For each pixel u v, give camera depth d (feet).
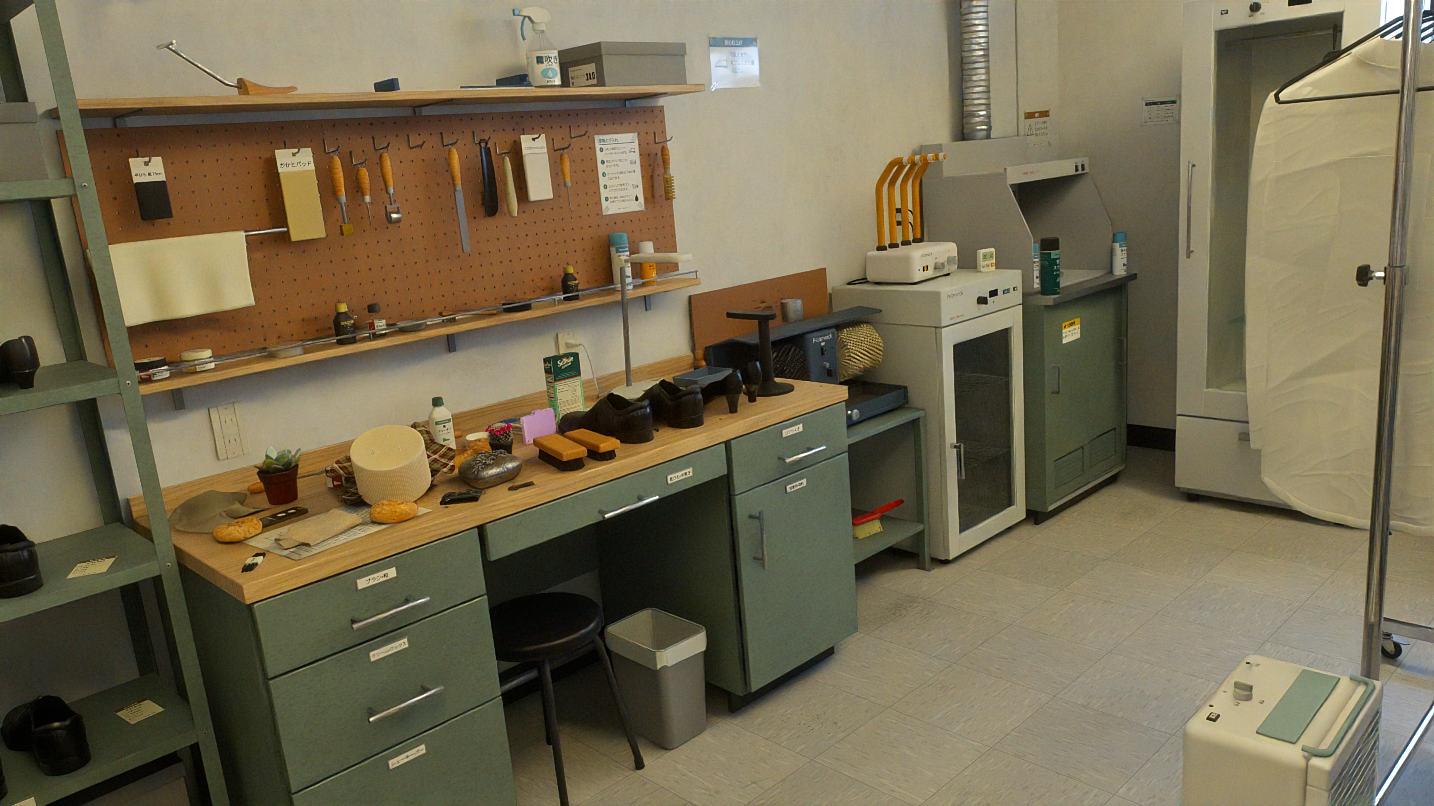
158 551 6.436
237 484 7.814
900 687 9.541
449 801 7.024
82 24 6.903
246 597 5.926
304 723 6.254
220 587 6.208
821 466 9.366
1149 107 14.740
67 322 6.976
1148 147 14.877
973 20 13.249
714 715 9.343
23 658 7.064
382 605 6.525
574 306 9.432
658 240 10.445
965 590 11.453
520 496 7.145
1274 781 5.281
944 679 9.613
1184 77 12.318
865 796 7.992
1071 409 13.158
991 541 12.762
